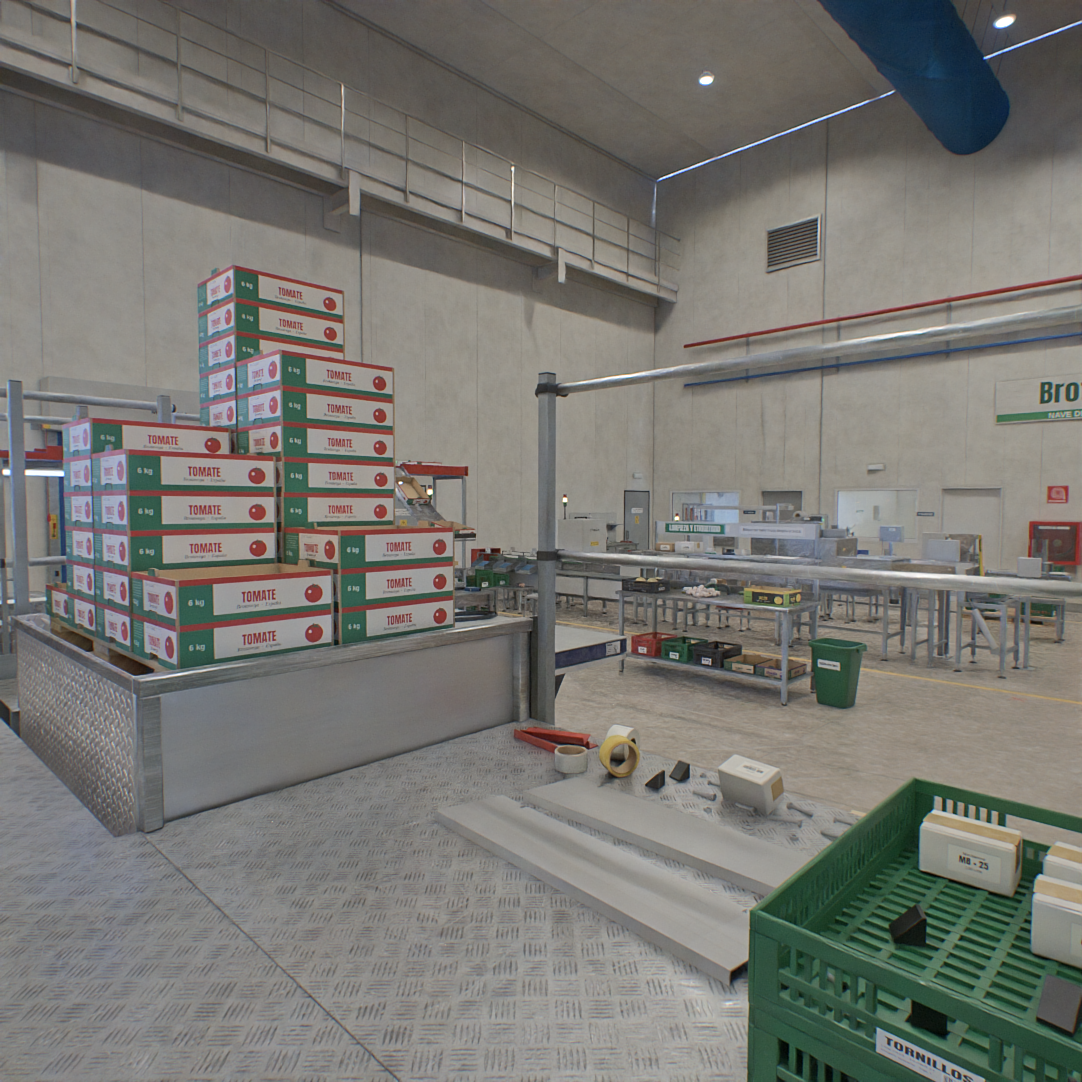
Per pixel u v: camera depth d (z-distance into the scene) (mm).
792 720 5952
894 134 13731
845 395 14537
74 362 9051
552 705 2434
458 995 1067
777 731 5661
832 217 14594
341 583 1964
